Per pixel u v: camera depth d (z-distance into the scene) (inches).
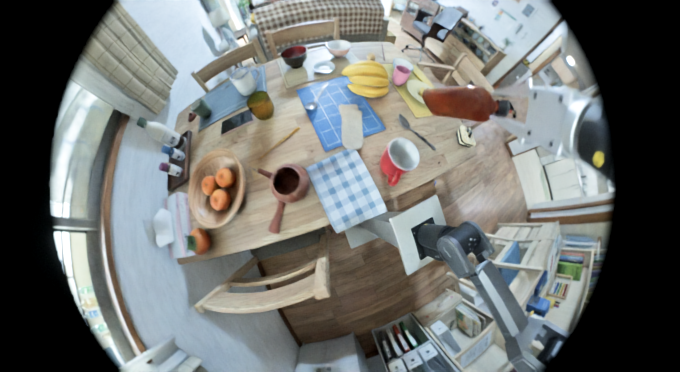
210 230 13.37
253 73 18.90
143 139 11.24
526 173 45.06
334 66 17.89
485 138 49.08
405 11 55.02
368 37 47.67
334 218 13.57
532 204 40.19
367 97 17.28
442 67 22.11
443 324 22.40
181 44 16.84
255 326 21.19
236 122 16.17
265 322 24.90
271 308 8.65
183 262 12.11
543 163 44.74
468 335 17.48
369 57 18.12
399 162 14.86
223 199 12.40
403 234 12.31
